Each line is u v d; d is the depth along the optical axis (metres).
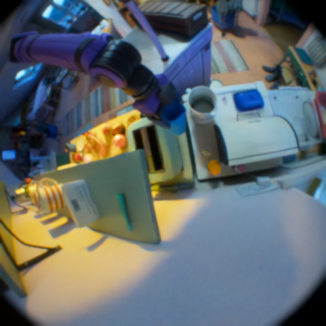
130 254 0.179
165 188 0.578
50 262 0.116
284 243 0.086
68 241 0.205
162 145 0.423
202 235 0.203
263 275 0.061
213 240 0.178
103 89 1.909
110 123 0.753
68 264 0.129
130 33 0.573
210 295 0.070
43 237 0.195
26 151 2.964
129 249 0.194
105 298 0.076
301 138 0.347
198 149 0.566
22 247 0.117
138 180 0.201
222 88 0.487
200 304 0.061
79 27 1.386
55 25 0.877
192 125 0.567
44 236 0.201
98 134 0.806
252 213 0.212
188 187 0.533
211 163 0.446
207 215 0.276
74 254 0.162
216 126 0.445
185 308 0.060
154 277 0.120
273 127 0.310
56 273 0.095
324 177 0.135
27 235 0.176
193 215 0.295
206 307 0.054
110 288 0.096
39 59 0.113
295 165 0.334
